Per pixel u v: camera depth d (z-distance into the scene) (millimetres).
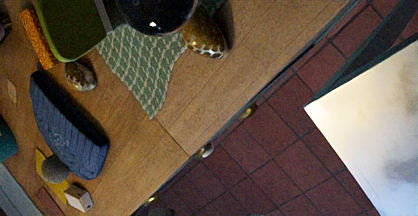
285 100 1681
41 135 1003
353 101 553
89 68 717
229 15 481
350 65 653
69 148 868
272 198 2014
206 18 478
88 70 710
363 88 534
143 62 615
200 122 604
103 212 990
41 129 928
